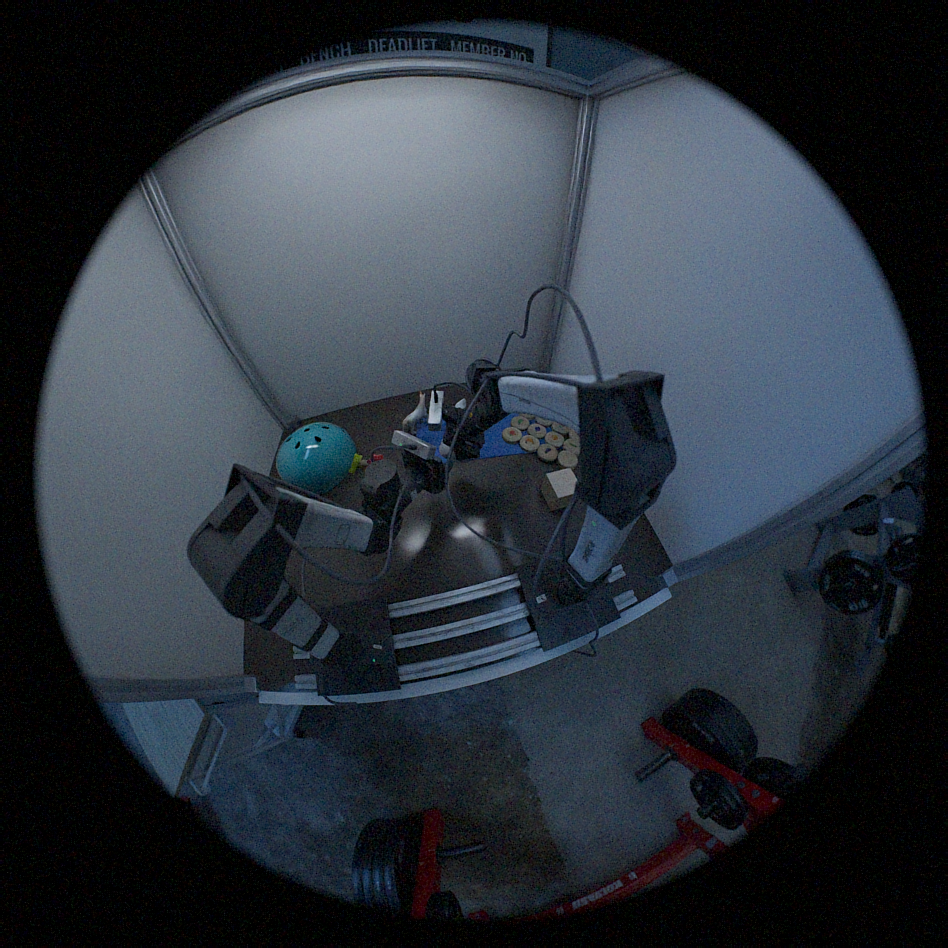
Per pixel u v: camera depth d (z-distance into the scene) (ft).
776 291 0.586
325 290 1.767
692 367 1.268
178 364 1.103
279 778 1.730
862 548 3.287
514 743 2.542
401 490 1.462
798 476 0.721
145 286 0.648
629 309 1.629
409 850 1.088
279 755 1.993
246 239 1.102
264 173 0.774
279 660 1.285
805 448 0.667
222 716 1.104
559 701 2.906
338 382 2.615
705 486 1.368
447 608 1.633
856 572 1.673
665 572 1.652
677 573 1.605
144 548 0.735
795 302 0.519
